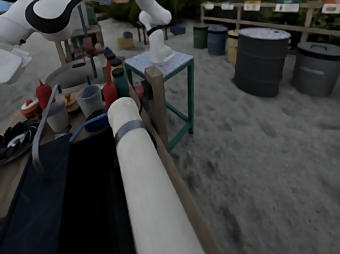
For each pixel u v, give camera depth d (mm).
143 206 164
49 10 340
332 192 798
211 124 1279
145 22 933
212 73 2077
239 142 1106
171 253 130
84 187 350
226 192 839
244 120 1286
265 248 647
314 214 729
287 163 947
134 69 945
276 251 637
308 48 1451
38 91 544
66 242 271
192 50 2992
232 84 1792
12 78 345
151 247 137
